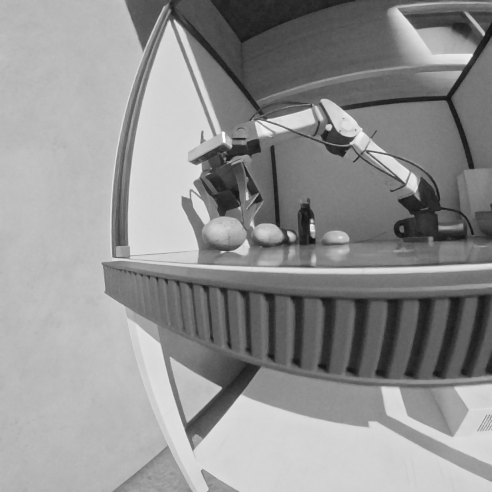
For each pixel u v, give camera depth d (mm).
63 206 282
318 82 598
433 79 471
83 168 316
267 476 223
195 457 272
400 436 234
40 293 228
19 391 133
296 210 919
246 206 307
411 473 128
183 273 104
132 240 272
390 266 70
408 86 564
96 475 173
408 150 604
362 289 52
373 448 234
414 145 583
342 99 780
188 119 386
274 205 957
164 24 242
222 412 618
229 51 931
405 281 52
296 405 459
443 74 427
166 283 110
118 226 233
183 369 565
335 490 159
